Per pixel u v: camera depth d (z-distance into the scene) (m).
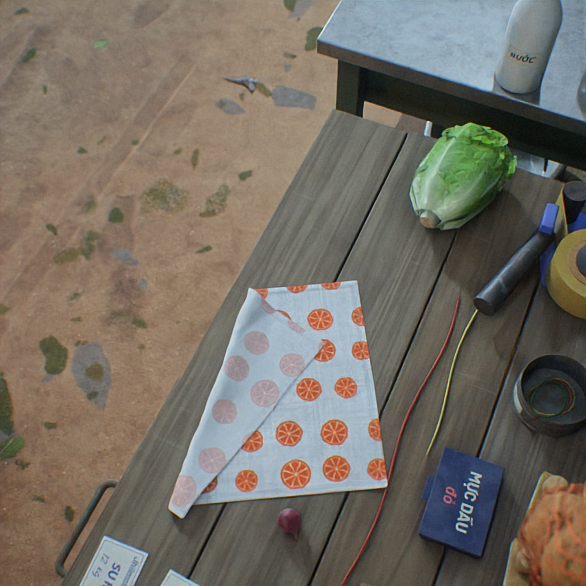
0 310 1.900
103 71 2.299
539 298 1.051
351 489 0.923
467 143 1.073
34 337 1.862
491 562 0.881
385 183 1.150
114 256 1.975
